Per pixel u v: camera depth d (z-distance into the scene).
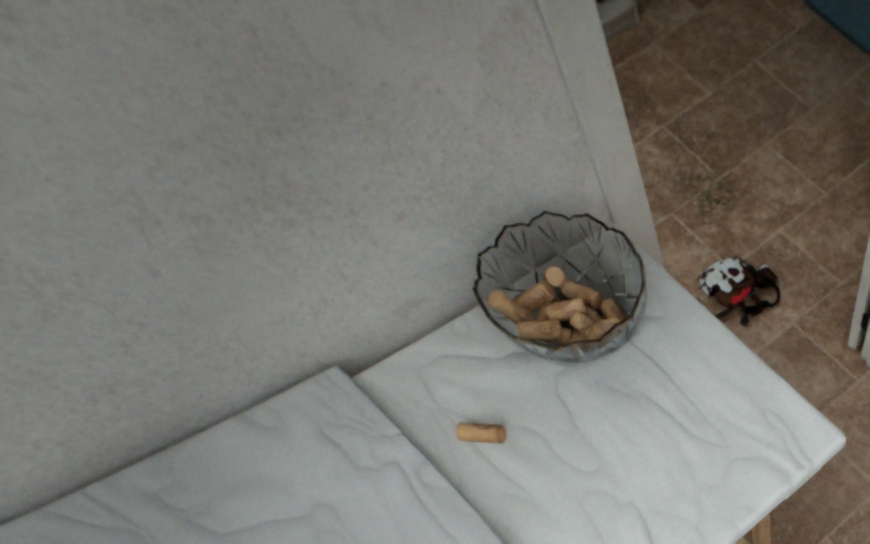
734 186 2.961
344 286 0.797
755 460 0.809
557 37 0.760
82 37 0.566
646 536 0.768
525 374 0.851
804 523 2.349
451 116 0.749
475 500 0.783
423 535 0.747
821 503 2.380
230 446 0.787
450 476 0.795
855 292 2.754
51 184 0.607
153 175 0.635
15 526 0.751
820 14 3.342
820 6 3.312
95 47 0.572
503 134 0.799
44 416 0.720
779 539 2.324
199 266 0.699
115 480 0.770
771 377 0.856
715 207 2.915
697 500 0.787
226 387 0.798
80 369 0.707
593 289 0.869
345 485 0.772
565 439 0.816
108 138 0.606
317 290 0.781
